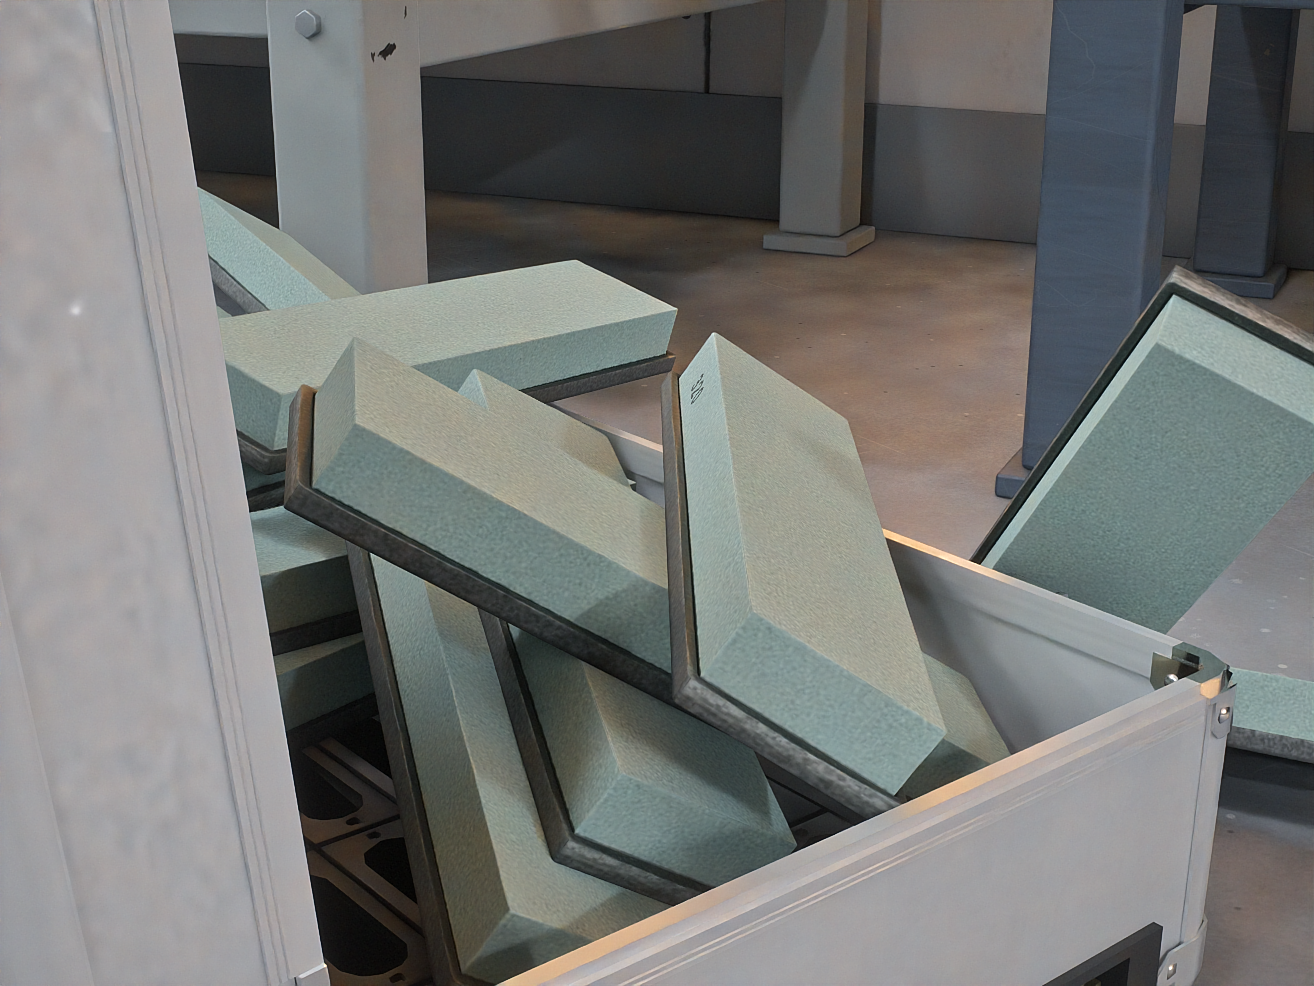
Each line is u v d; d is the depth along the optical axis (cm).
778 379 56.5
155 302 24.7
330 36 79.1
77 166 23.6
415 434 42.0
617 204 157.4
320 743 54.8
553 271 69.9
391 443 40.8
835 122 136.4
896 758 39.4
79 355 24.3
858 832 38.2
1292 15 121.1
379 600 50.4
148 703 26.4
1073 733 42.5
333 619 55.4
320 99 80.2
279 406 54.1
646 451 62.6
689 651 39.4
